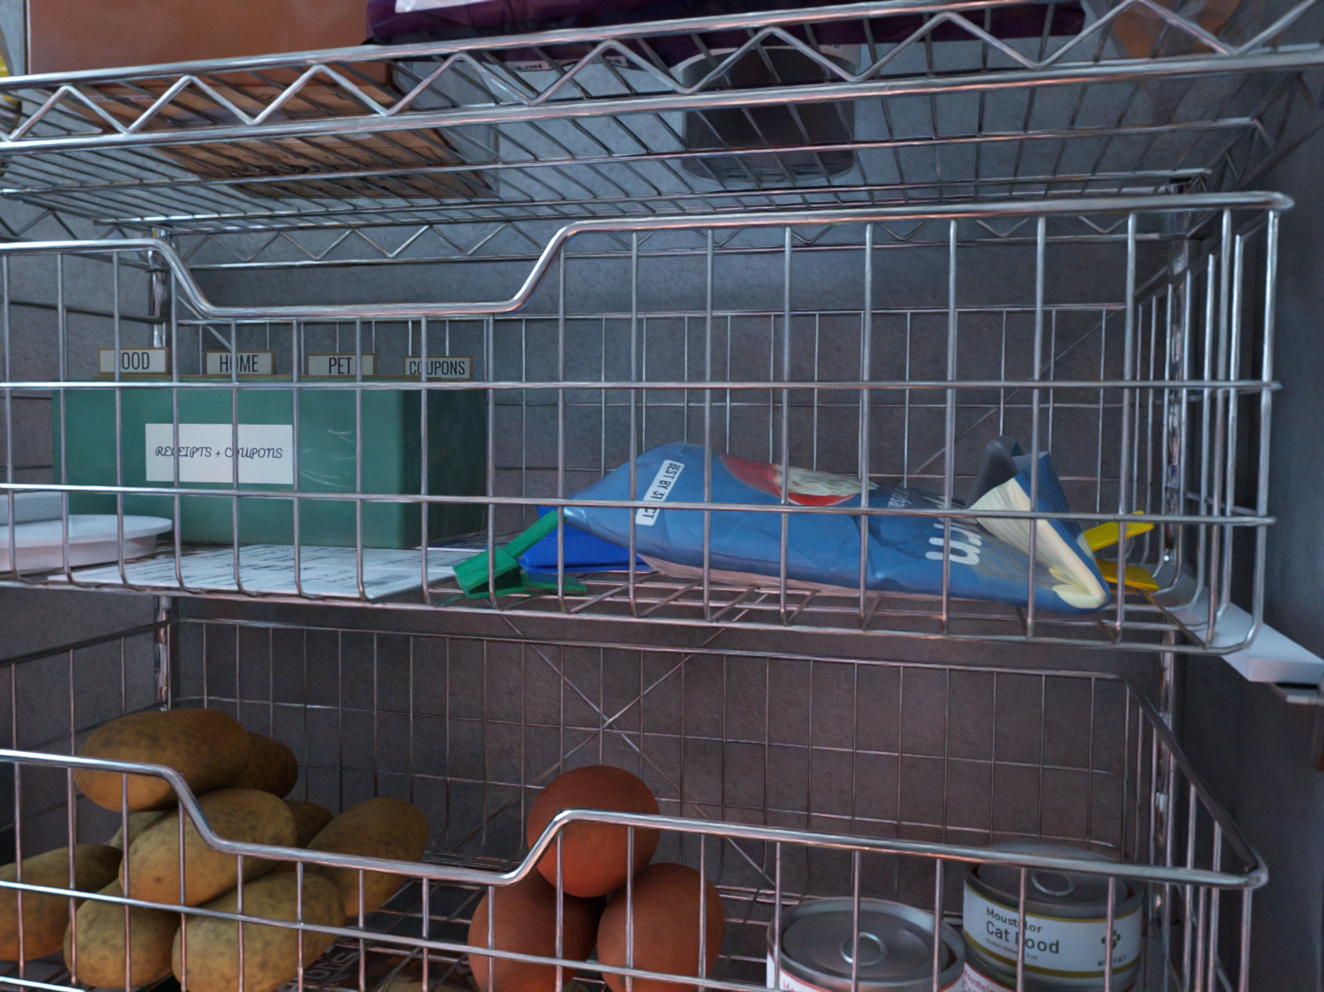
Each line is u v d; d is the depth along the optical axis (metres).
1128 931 0.535
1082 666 0.753
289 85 0.493
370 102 0.445
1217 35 0.418
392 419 0.655
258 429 0.674
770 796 0.814
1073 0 0.377
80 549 0.575
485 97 0.683
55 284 0.952
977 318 0.759
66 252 0.486
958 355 0.764
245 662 0.922
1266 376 0.385
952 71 0.452
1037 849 0.608
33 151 0.487
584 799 0.563
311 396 0.666
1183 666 0.690
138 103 0.521
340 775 0.837
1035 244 0.704
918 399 0.772
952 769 0.779
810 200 0.784
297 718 0.912
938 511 0.396
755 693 0.813
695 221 0.412
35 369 0.961
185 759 0.603
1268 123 0.691
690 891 0.581
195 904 0.578
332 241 0.882
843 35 0.429
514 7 0.422
